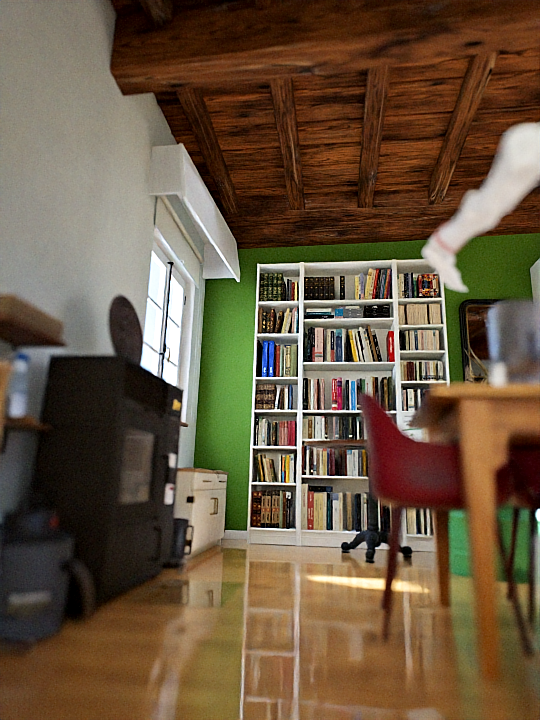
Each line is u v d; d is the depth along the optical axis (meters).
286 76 2.739
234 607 1.897
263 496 3.916
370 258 4.568
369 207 4.481
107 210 2.706
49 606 1.503
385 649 1.466
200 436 4.352
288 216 4.581
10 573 1.454
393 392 4.170
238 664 1.313
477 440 1.408
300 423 3.991
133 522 2.054
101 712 1.032
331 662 1.347
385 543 3.351
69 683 1.172
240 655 1.380
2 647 1.345
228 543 3.818
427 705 1.106
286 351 4.193
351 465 3.898
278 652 1.412
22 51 1.993
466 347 4.200
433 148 3.878
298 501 3.845
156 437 2.325
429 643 1.536
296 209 4.549
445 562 2.049
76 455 1.878
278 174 4.249
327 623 1.716
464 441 1.417
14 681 1.180
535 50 3.011
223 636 1.543
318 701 1.107
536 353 1.519
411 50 2.563
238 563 2.905
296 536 3.783
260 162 4.097
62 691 1.129
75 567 1.550
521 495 1.921
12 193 1.918
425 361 4.260
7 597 1.439
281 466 4.011
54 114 2.209
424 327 4.099
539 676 1.303
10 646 1.343
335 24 2.562
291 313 4.273
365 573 2.698
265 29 2.631
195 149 3.962
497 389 1.395
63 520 1.823
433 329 4.145
